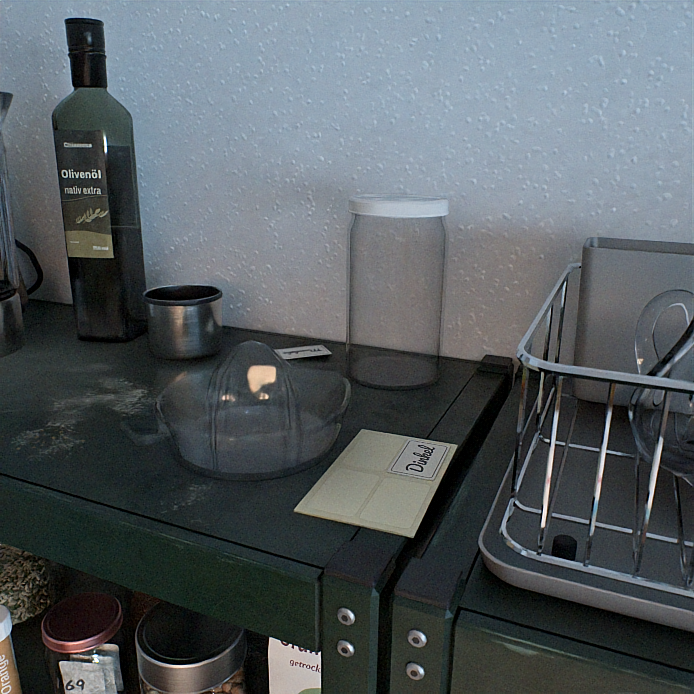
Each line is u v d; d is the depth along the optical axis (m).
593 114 0.533
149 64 0.689
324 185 0.646
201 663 0.506
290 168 0.656
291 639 0.323
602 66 0.520
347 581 0.300
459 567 0.317
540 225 0.574
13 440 0.444
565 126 0.544
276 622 0.324
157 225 0.743
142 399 0.518
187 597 0.346
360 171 0.627
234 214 0.697
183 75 0.676
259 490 0.385
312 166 0.646
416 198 0.532
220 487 0.388
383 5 0.576
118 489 0.384
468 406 0.512
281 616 0.322
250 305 0.721
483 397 0.530
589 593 0.283
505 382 0.586
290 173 0.658
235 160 0.679
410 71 0.582
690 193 0.520
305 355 0.619
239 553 0.326
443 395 0.534
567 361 0.598
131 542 0.352
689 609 0.286
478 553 0.329
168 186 0.722
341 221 0.650
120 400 0.515
